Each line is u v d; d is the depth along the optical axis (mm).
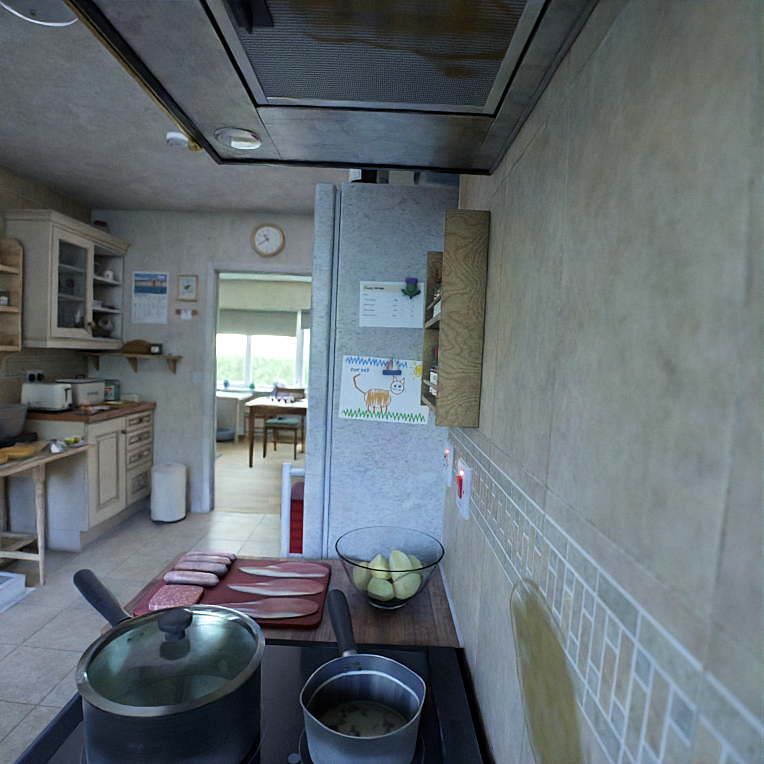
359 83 479
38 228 2797
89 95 1947
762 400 179
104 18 373
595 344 334
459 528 843
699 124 223
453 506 922
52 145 2463
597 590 309
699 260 222
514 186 570
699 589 209
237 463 5540
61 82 1841
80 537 2937
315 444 1096
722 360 204
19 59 1673
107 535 3238
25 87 1872
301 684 633
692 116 228
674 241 243
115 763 436
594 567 316
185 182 3029
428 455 1098
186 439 3795
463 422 719
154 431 3791
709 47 214
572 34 373
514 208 567
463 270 705
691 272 228
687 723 208
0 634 2029
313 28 395
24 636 2034
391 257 1070
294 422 5919
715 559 201
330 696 580
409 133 578
